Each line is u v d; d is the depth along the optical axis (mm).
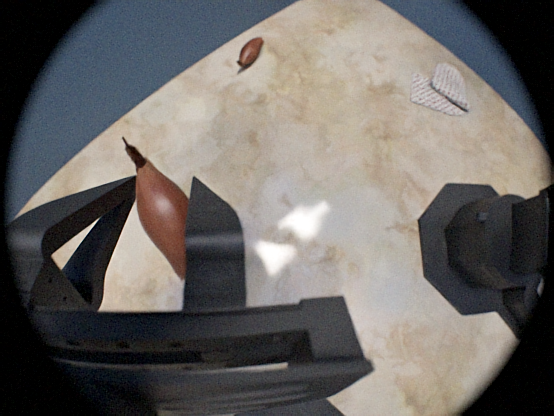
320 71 420
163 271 325
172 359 77
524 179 382
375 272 334
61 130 314
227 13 379
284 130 386
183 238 129
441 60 444
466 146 393
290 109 397
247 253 335
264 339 69
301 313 72
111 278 319
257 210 351
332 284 328
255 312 73
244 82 408
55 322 56
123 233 336
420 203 362
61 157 344
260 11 425
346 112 399
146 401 51
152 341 61
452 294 319
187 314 67
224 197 355
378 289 328
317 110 398
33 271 64
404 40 452
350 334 69
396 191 366
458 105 402
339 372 53
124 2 250
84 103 314
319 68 422
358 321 317
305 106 399
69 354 69
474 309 314
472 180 376
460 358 305
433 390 293
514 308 299
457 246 315
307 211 353
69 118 311
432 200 364
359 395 292
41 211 78
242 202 354
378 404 289
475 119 409
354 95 409
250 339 68
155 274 323
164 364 75
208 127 383
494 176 380
